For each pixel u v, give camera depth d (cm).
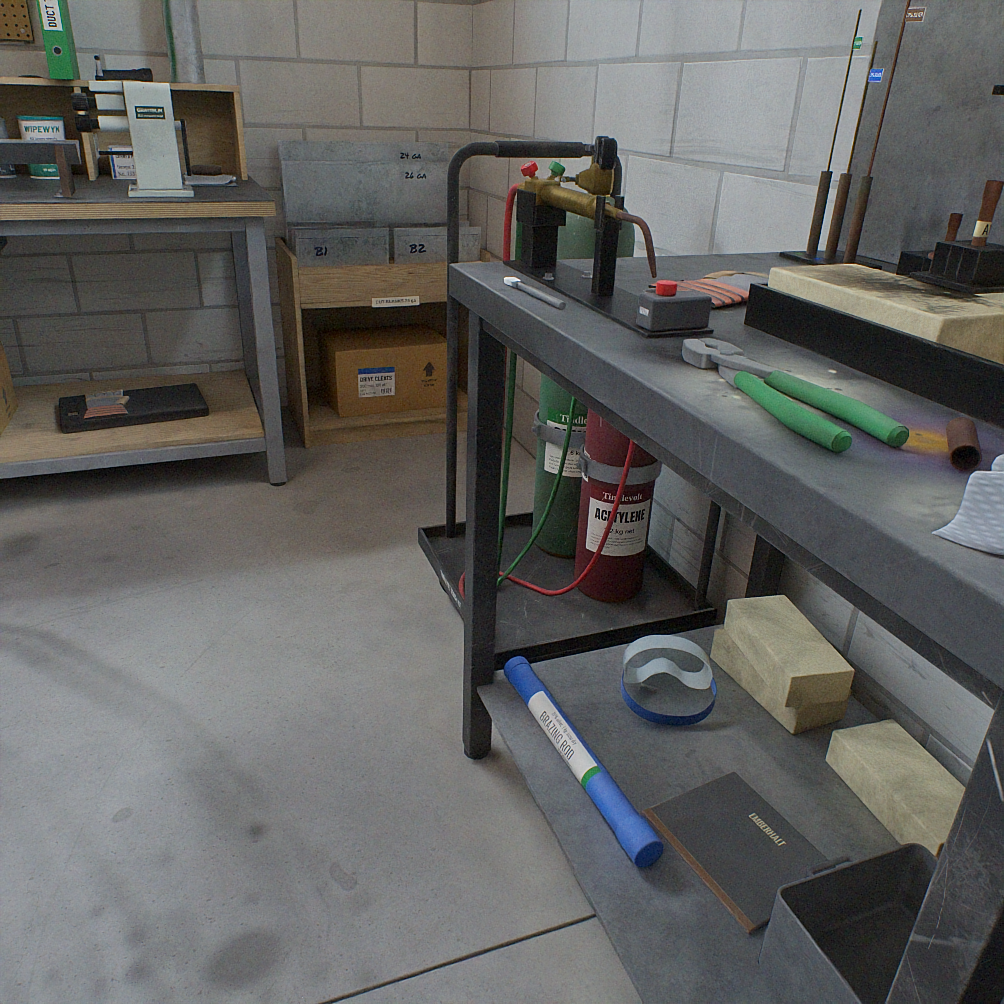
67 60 230.5
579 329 86.8
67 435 243.4
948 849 50.0
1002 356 73.1
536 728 137.9
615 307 94.3
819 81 141.1
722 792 125.6
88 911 124.0
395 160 292.5
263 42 268.6
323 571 213.5
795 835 118.6
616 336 84.7
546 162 246.0
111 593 201.2
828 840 118.8
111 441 240.4
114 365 294.1
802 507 54.2
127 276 283.4
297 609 197.5
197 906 125.3
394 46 282.4
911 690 139.2
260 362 240.0
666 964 100.9
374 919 124.3
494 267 116.5
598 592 177.5
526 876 132.0
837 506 51.2
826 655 137.6
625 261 124.1
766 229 158.5
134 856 133.0
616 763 131.2
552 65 234.4
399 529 235.2
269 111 277.5
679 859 115.0
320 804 143.9
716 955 102.2
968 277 78.6
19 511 237.8
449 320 178.7
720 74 165.4
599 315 92.7
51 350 284.9
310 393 313.6
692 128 176.4
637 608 176.8
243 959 117.9
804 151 146.5
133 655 179.7
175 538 226.5
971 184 114.3
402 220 295.2
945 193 118.3
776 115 151.9
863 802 125.1
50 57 228.9
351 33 276.2
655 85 187.2
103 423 247.3
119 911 124.1
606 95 208.0
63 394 275.0
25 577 206.4
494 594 139.8
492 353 120.9
